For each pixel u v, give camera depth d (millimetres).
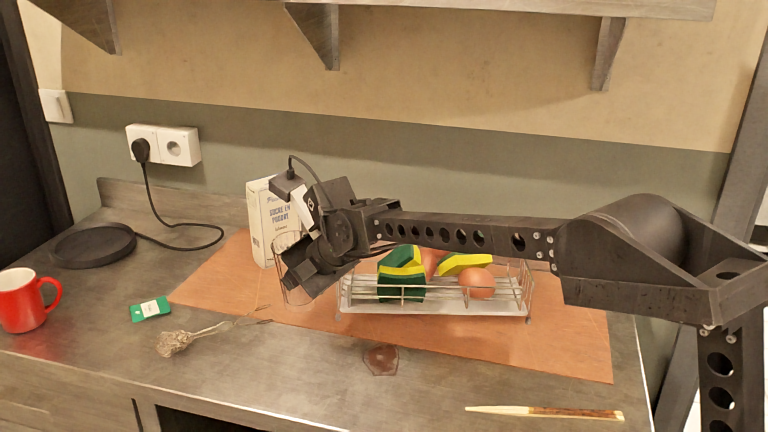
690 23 980
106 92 1368
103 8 1254
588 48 1042
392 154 1239
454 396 916
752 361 394
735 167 1046
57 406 1053
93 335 1041
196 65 1272
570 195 1172
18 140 1480
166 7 1230
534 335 1047
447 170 1221
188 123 1344
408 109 1185
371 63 1163
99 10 1243
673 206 454
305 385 935
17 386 1087
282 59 1211
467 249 600
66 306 1118
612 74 1050
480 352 1005
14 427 1155
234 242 1341
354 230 754
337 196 841
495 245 562
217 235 1377
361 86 1190
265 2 1167
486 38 1082
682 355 1243
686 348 1233
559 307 1124
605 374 957
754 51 972
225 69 1257
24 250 1543
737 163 1042
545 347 1018
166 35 1259
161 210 1459
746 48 974
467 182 1220
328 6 1118
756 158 1030
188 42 1252
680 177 1097
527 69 1087
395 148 1231
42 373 995
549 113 1112
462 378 952
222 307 1115
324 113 1239
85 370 960
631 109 1068
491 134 1161
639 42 1015
